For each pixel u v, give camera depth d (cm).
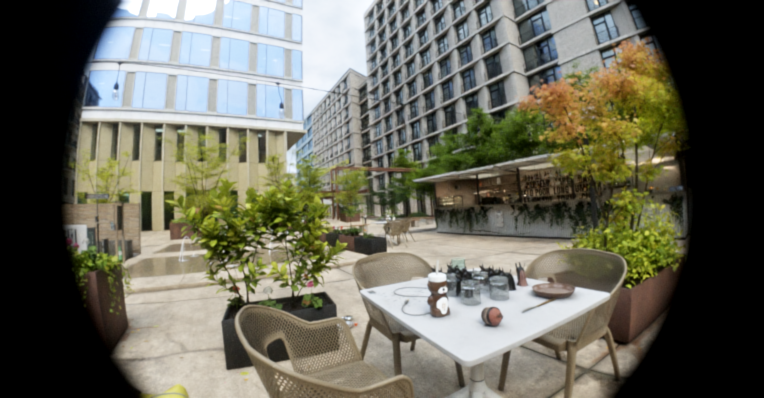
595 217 461.3
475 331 84.2
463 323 91.2
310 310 214.5
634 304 170.7
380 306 115.1
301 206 236.3
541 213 782.3
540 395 139.6
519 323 86.2
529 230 815.2
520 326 83.9
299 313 211.1
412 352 208.9
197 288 426.8
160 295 380.8
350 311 309.2
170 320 282.0
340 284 430.1
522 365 174.0
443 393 154.7
